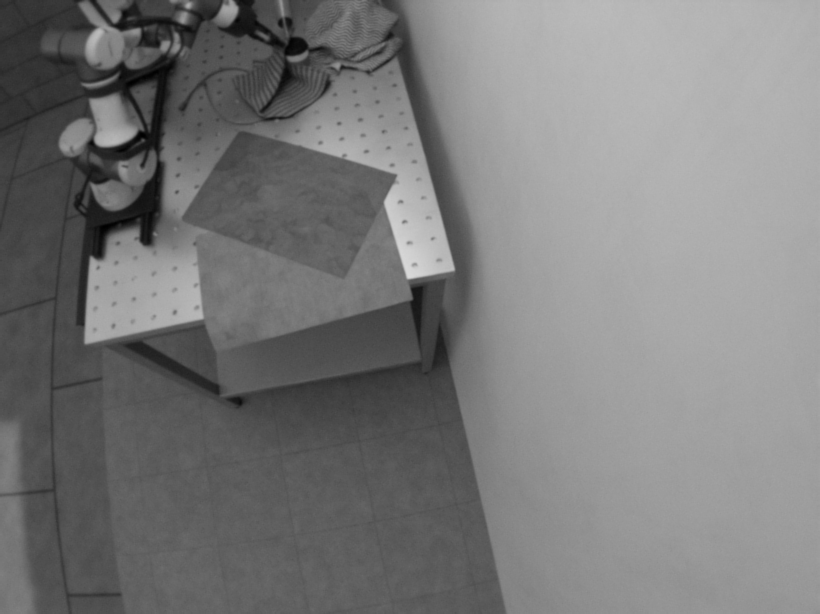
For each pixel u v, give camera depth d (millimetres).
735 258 265
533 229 632
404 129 1061
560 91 451
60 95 2265
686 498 363
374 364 1566
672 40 264
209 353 1817
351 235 956
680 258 325
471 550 1585
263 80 1060
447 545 1592
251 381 1546
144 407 1743
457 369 1627
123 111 731
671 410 373
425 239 956
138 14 1001
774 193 219
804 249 206
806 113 180
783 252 222
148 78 1136
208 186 1002
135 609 1484
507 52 561
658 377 387
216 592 1523
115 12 884
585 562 644
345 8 1061
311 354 1577
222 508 1625
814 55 161
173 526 1597
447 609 1517
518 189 655
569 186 490
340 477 1669
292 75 1089
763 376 255
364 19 1089
